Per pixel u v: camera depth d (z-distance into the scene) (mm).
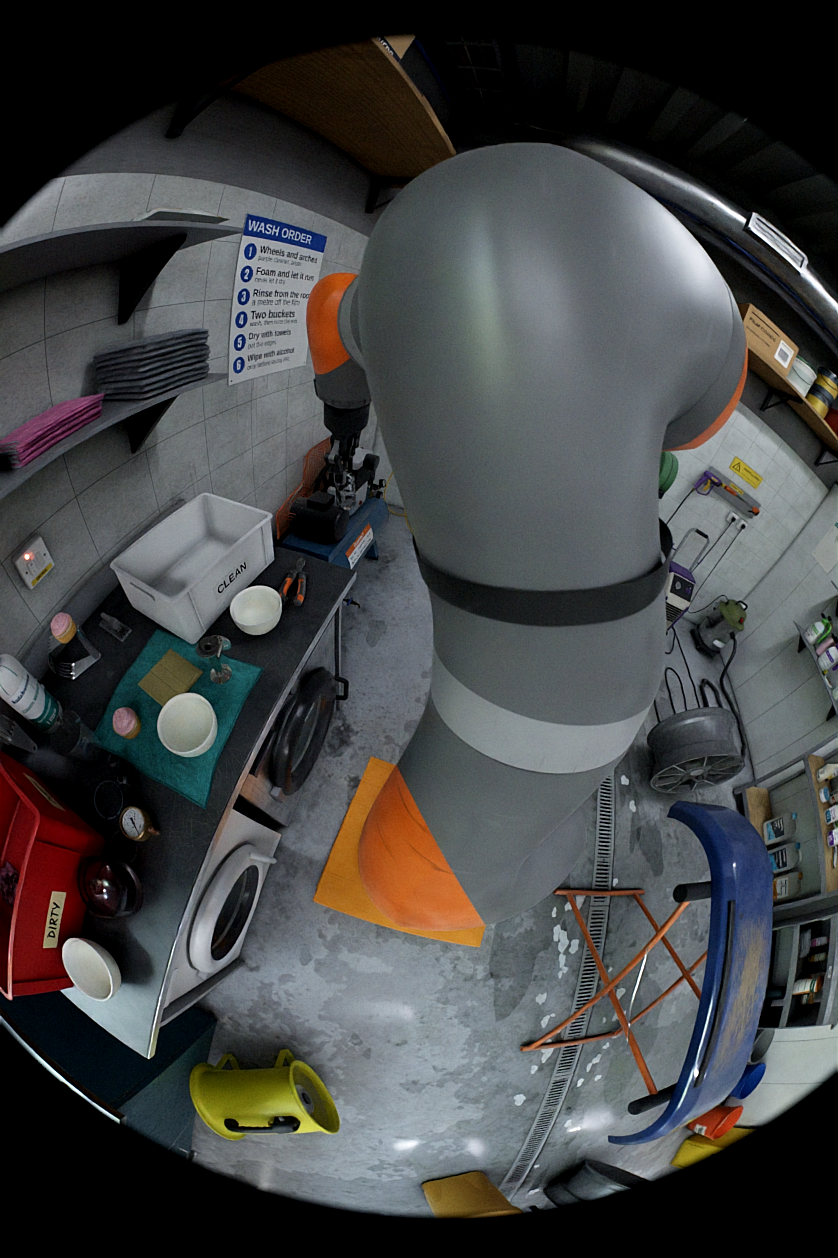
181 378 428
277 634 732
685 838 1459
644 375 65
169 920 296
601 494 81
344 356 335
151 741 487
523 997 834
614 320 54
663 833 1470
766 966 326
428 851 189
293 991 697
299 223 527
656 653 129
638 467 80
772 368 971
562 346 58
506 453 78
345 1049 552
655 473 88
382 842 219
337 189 491
